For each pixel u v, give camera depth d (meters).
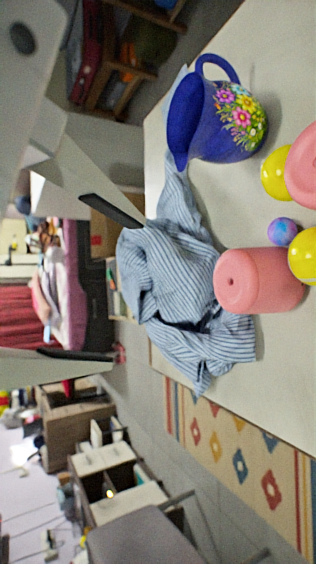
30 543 2.238
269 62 0.404
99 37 2.016
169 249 0.464
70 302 3.118
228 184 0.487
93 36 2.031
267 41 0.406
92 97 2.472
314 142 0.254
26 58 0.067
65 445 3.114
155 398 2.465
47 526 2.389
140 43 1.958
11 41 0.064
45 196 1.803
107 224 1.230
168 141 0.416
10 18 0.064
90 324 3.189
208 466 1.823
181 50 1.950
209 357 0.426
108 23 2.083
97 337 3.224
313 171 0.256
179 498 1.923
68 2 2.088
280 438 0.409
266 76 0.409
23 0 0.066
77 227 3.137
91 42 2.025
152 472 2.548
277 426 0.412
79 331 3.126
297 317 0.379
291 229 0.356
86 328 3.168
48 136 0.093
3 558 2.122
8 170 0.066
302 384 0.375
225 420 1.663
